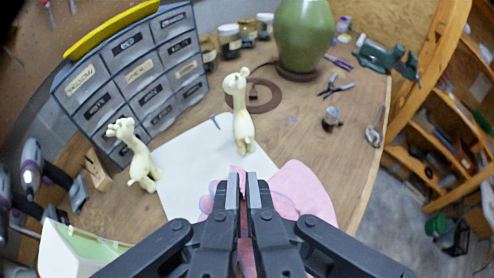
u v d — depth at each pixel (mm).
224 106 416
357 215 281
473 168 548
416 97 656
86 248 89
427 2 346
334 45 641
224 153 342
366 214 1138
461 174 840
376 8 648
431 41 507
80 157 308
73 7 88
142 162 254
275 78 479
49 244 55
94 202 280
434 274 761
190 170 322
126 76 228
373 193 1223
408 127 1101
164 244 55
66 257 56
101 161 322
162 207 288
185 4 229
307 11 288
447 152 699
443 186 851
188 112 408
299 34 331
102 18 182
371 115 414
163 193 297
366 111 421
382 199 1192
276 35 376
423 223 1041
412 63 420
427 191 1197
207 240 59
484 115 422
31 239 140
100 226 254
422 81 570
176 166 326
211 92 446
